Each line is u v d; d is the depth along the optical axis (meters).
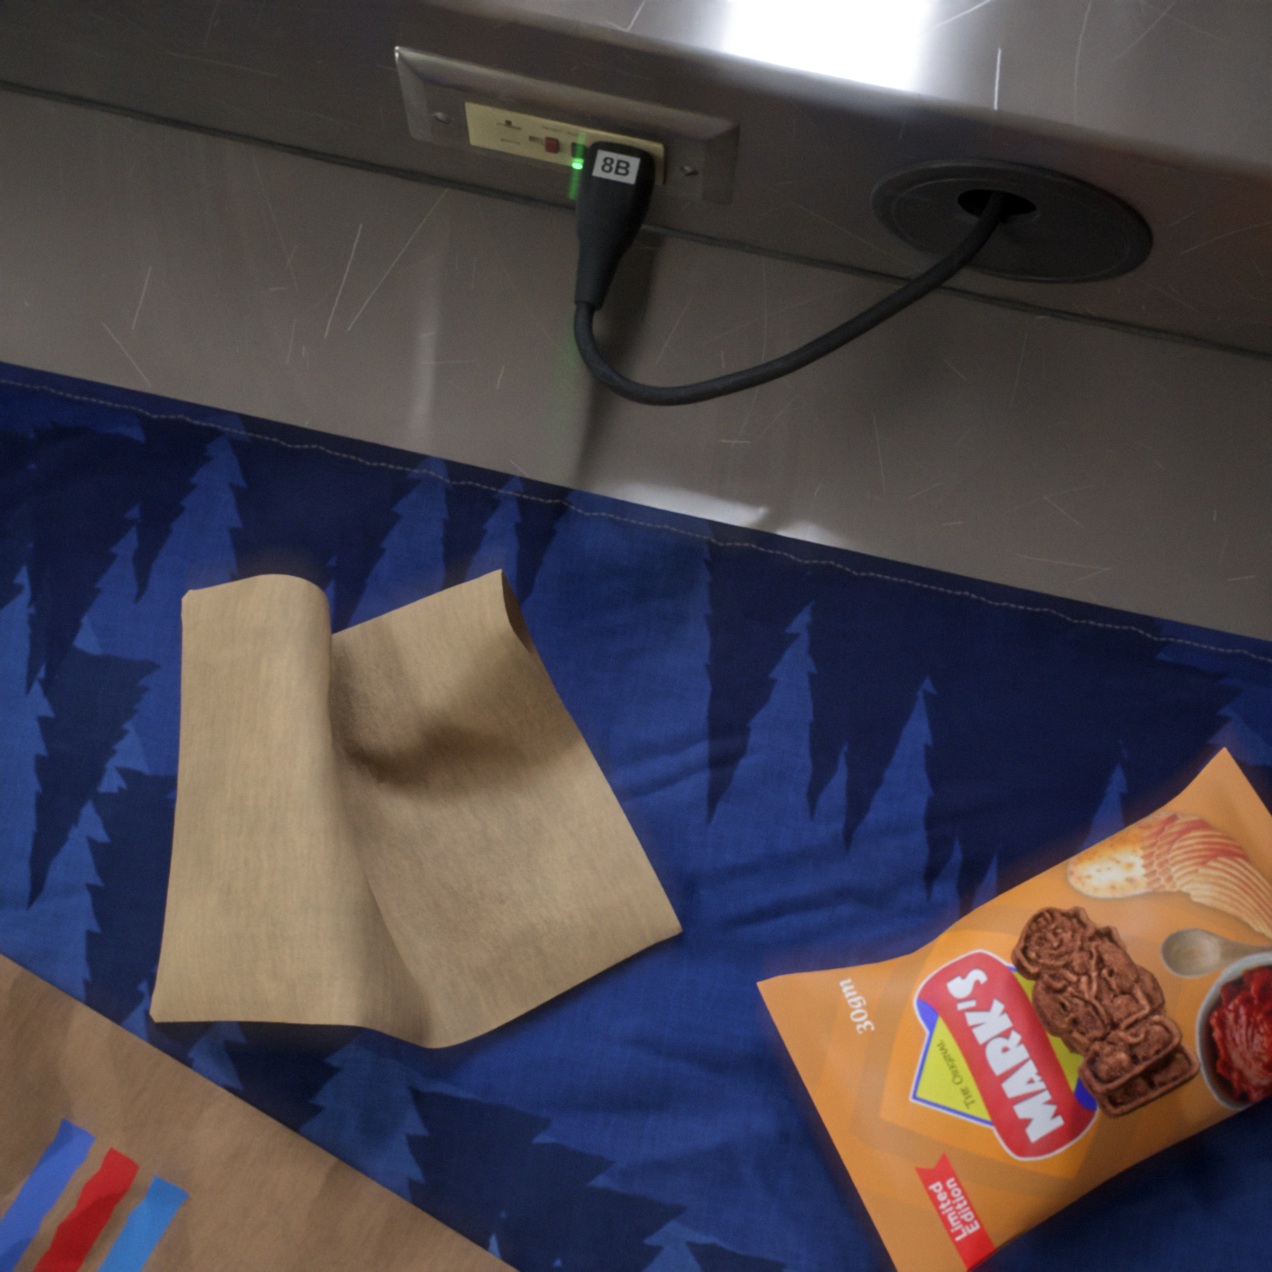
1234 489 1.014
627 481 1.013
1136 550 1.009
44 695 0.993
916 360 1.024
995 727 0.993
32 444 1.013
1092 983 0.913
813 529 1.010
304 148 1.037
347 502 1.009
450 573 1.004
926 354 1.024
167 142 1.039
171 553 1.005
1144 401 1.021
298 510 1.009
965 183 0.928
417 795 0.984
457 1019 0.963
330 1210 0.954
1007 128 0.890
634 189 0.946
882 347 1.025
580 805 0.980
